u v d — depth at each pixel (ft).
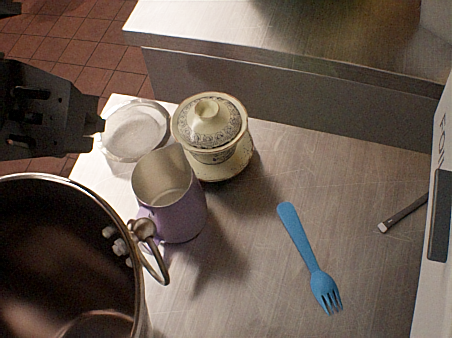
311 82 2.763
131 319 1.902
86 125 1.244
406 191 2.128
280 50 2.638
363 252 1.998
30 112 1.032
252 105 3.099
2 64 0.955
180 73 3.040
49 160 6.051
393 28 2.678
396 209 2.087
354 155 2.250
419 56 2.551
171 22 2.830
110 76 6.715
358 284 1.928
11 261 1.522
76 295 1.803
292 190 2.182
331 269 1.974
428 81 2.458
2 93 0.970
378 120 2.849
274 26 2.742
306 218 2.105
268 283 1.967
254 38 2.701
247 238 2.080
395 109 2.723
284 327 1.865
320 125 3.060
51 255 1.587
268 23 2.759
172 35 2.774
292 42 2.663
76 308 1.867
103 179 2.294
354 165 2.222
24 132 0.948
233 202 2.175
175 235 2.013
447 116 1.495
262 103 3.053
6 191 1.316
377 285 1.917
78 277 1.710
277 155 2.284
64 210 1.389
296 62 2.667
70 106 0.891
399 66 2.520
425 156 2.214
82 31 7.295
